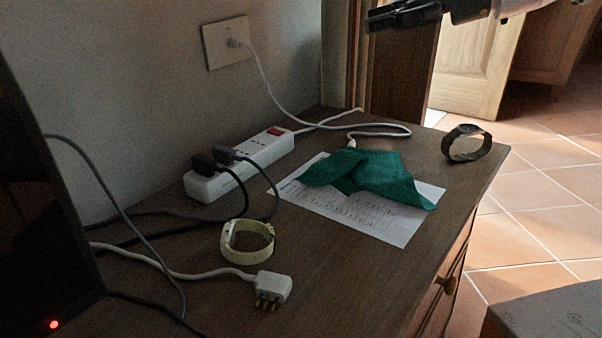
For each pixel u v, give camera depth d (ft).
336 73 2.949
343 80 2.968
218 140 2.674
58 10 1.725
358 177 2.091
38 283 1.085
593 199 5.088
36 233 1.039
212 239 1.777
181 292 1.502
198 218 1.855
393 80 3.597
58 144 1.861
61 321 1.175
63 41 1.765
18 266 1.034
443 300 2.602
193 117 2.443
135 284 1.567
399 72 3.512
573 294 1.539
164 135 2.307
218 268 1.623
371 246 1.714
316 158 2.392
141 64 2.071
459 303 3.724
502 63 6.618
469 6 1.818
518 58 7.775
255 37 2.690
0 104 0.905
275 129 2.453
